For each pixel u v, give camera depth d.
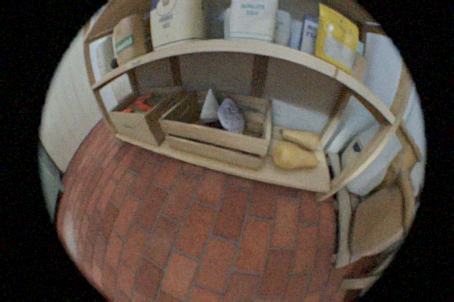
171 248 0.320
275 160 0.413
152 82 0.578
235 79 0.493
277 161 0.398
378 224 0.124
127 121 0.408
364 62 0.109
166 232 0.358
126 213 0.369
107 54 0.193
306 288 0.184
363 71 0.131
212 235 0.378
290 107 0.520
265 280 0.251
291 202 0.464
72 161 0.453
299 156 0.374
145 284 0.167
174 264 0.276
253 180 0.539
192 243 0.346
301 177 0.412
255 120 0.585
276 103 0.529
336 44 0.106
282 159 0.376
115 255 0.205
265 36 0.159
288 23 0.184
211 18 0.280
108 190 0.415
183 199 0.460
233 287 0.235
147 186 0.478
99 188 0.406
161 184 0.495
